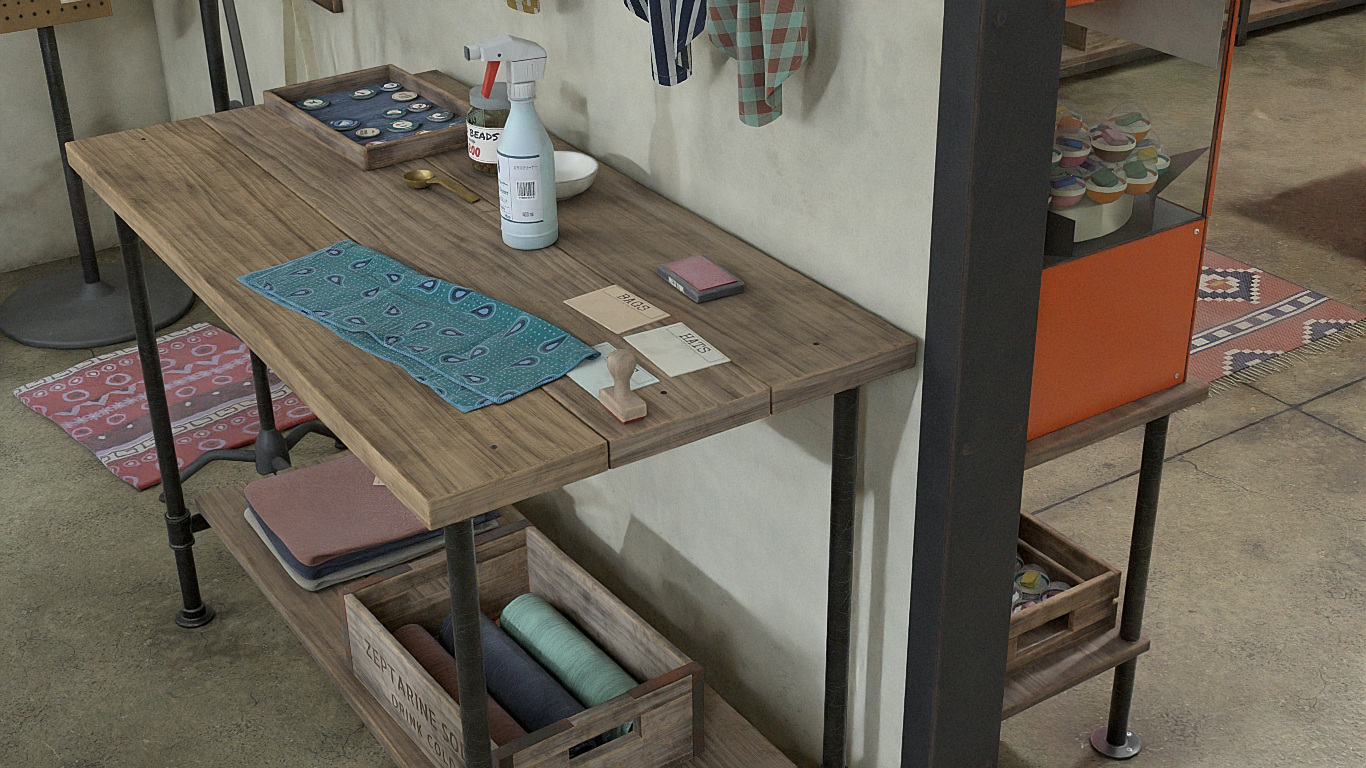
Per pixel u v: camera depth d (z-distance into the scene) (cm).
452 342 176.1
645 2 193.1
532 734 189.9
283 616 233.7
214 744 238.3
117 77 378.4
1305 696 244.6
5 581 274.2
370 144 225.2
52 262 385.4
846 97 177.0
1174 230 197.1
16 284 375.1
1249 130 451.8
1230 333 345.6
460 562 159.0
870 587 197.7
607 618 214.5
